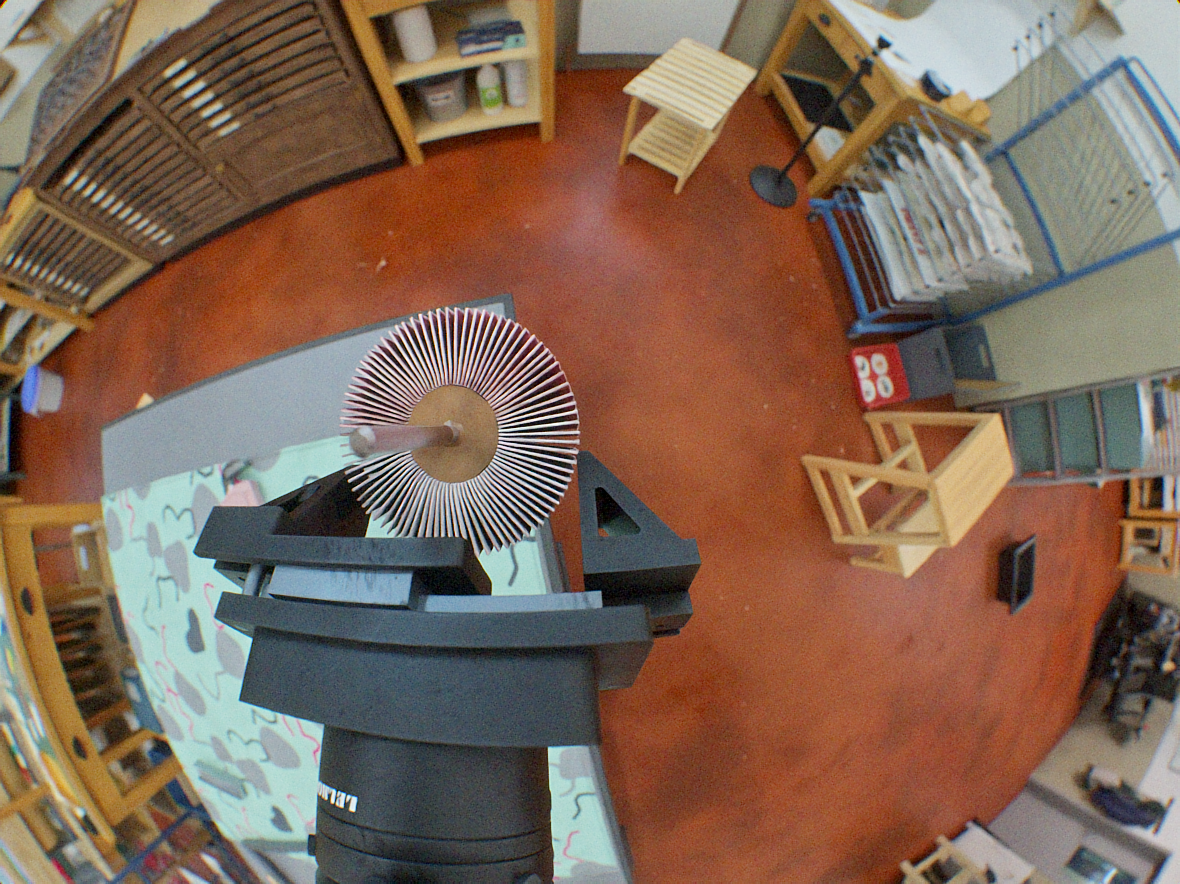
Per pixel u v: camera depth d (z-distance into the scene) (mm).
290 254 1269
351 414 394
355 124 995
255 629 66
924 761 1352
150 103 426
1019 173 733
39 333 855
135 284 1143
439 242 1321
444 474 118
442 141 1351
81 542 811
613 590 110
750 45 1280
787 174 1470
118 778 573
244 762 339
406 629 66
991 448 793
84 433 1089
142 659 329
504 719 59
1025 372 1032
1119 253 428
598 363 1337
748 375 1378
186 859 582
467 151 1355
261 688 57
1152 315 381
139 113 425
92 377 1113
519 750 67
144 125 479
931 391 1268
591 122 1408
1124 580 1712
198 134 669
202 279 1222
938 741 1366
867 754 1327
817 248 1449
